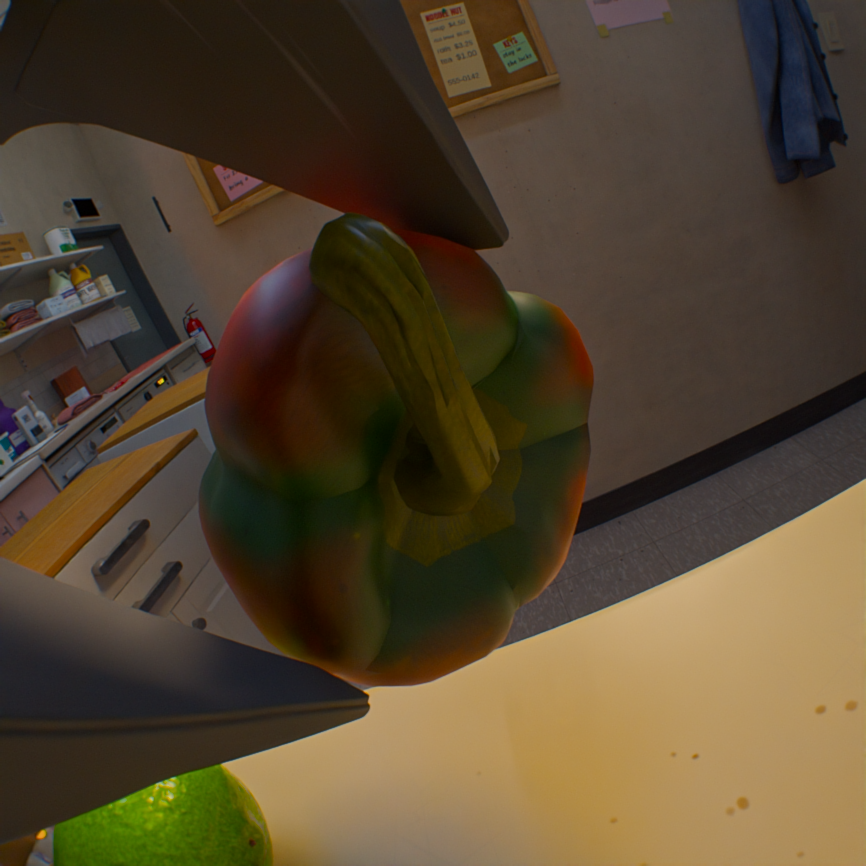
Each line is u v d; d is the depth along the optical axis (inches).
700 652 4.83
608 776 4.07
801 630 4.44
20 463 60.34
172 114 2.47
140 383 100.42
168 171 38.16
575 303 47.43
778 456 54.66
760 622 4.78
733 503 51.85
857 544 4.91
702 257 46.40
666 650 5.05
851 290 49.20
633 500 58.00
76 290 98.32
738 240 45.85
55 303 85.84
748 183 43.31
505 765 4.59
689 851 3.13
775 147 39.46
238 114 2.39
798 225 45.48
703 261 46.58
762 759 3.54
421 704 5.69
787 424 56.02
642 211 44.04
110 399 80.22
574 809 3.91
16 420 70.23
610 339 49.33
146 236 143.59
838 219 45.37
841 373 53.93
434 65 36.66
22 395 77.00
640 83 38.71
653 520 55.29
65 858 2.73
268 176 2.87
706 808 3.40
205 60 2.04
